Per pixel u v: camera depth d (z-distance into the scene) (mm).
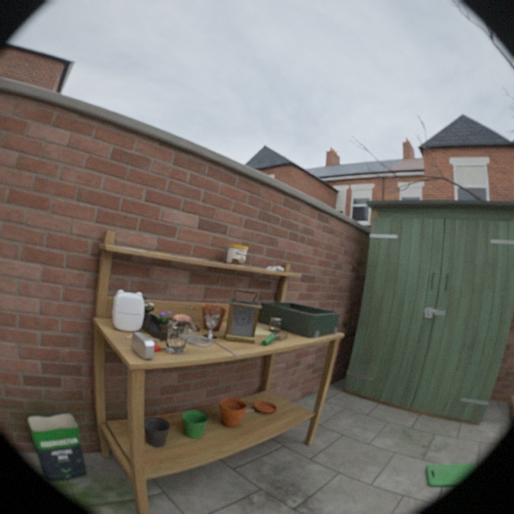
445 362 1891
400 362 2204
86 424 1040
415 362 2099
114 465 991
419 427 1679
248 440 1195
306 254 2258
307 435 1566
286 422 1432
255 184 1826
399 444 1468
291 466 1295
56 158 970
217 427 1285
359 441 1581
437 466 1055
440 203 2133
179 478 1048
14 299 852
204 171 1541
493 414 1555
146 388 1313
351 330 2983
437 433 1518
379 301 2497
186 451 1007
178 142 1377
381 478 1097
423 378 1999
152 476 768
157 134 1288
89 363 1100
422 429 1635
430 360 2000
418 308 2202
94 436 1058
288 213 2069
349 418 1966
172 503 835
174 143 1364
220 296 1663
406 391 2079
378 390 2281
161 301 1320
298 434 1702
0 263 807
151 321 1245
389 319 2386
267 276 1942
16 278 866
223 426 1307
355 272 2936
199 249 1546
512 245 1623
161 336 1001
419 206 2352
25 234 894
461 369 1760
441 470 998
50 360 955
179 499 877
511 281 1588
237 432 1263
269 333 1444
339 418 1971
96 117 1065
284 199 2031
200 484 1033
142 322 1093
